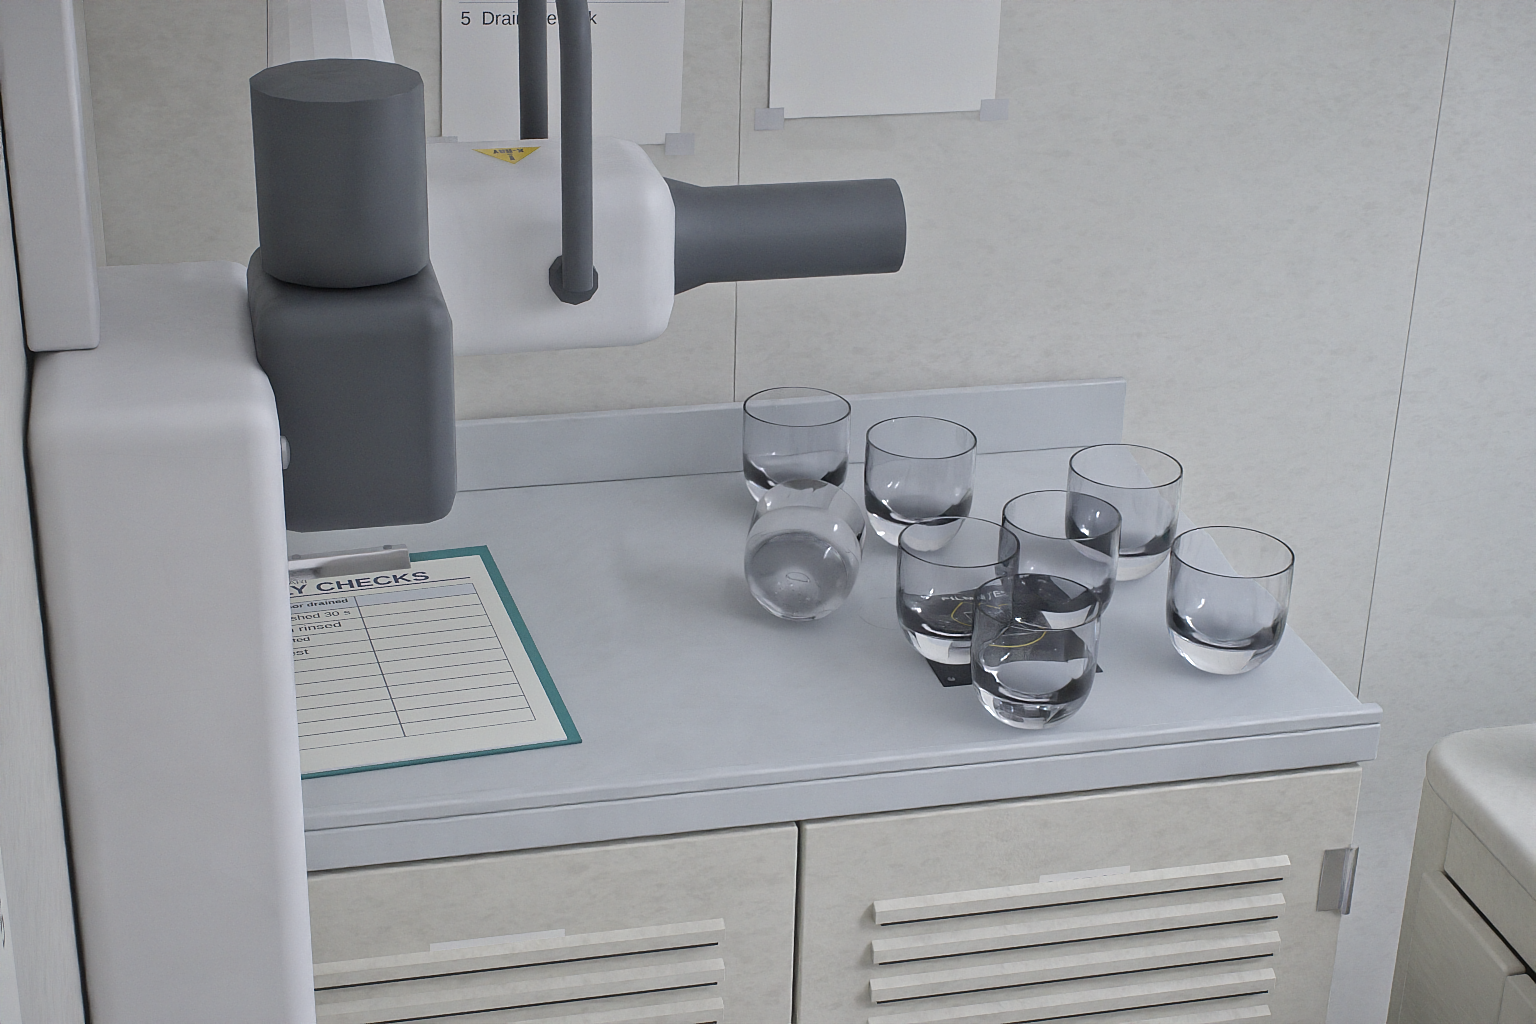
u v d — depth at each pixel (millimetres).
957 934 1723
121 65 1871
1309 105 2113
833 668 1791
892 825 1676
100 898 906
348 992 1630
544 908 1639
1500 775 1874
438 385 898
